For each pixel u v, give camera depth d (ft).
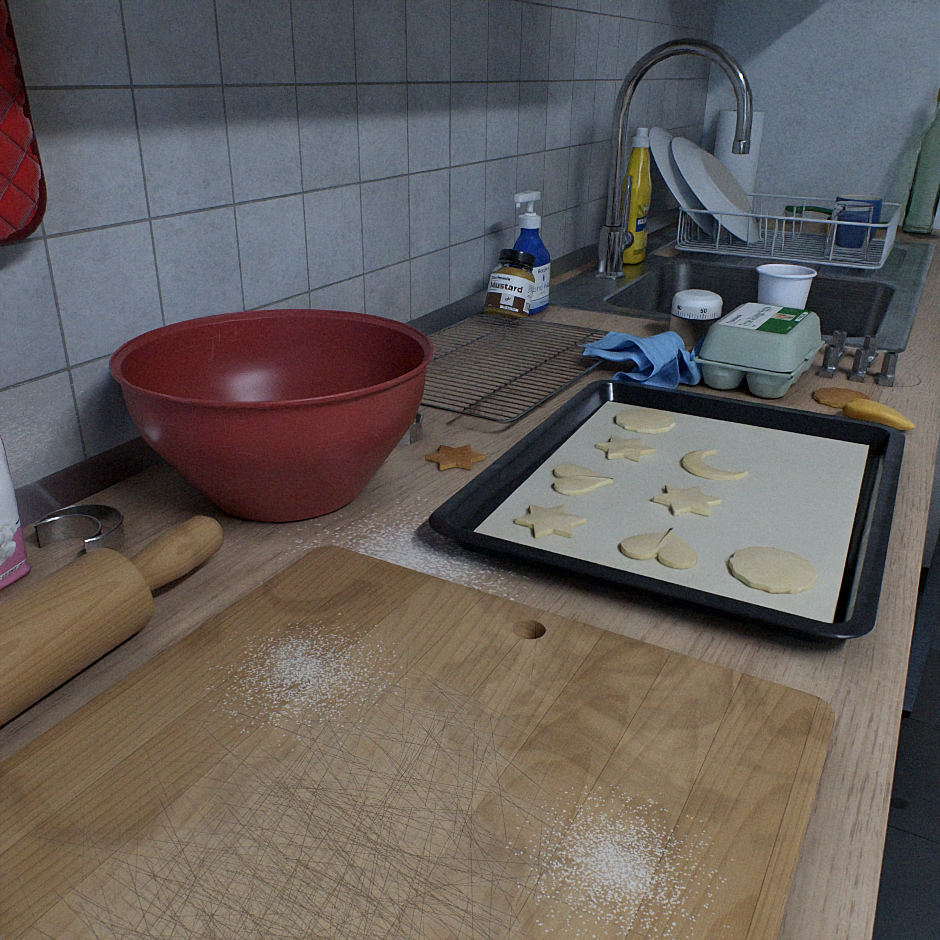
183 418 1.903
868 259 5.156
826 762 1.451
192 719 1.451
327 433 1.940
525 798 1.302
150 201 2.349
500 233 4.218
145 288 2.394
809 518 2.198
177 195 2.426
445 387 3.132
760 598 1.861
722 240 5.673
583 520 2.149
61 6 2.013
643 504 2.258
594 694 1.521
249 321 2.515
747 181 6.545
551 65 4.332
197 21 2.364
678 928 1.108
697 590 1.793
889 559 2.060
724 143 6.478
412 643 1.650
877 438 2.631
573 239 5.055
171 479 2.412
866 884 1.234
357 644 1.645
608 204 4.655
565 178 4.773
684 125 6.525
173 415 1.912
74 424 2.281
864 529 2.126
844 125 6.531
